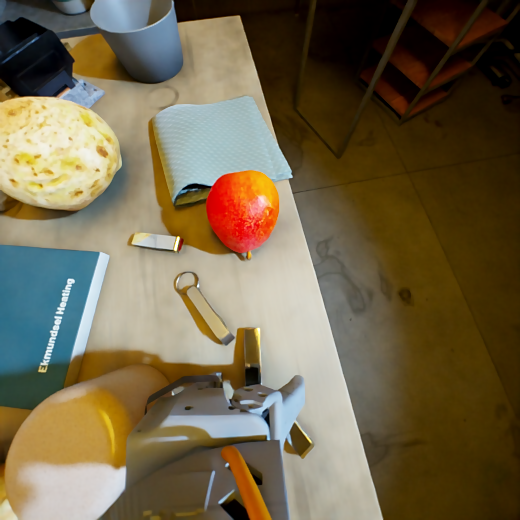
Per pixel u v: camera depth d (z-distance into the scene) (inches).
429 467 35.59
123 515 2.48
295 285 9.28
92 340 8.46
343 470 7.36
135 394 6.15
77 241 9.67
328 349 8.55
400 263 46.37
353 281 45.04
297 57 65.15
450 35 41.00
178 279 9.23
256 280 9.31
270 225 8.11
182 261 9.49
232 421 3.71
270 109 58.55
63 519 4.47
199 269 9.41
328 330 8.76
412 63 50.87
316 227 48.47
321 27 69.93
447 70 50.49
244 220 7.45
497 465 35.71
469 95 62.09
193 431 3.66
